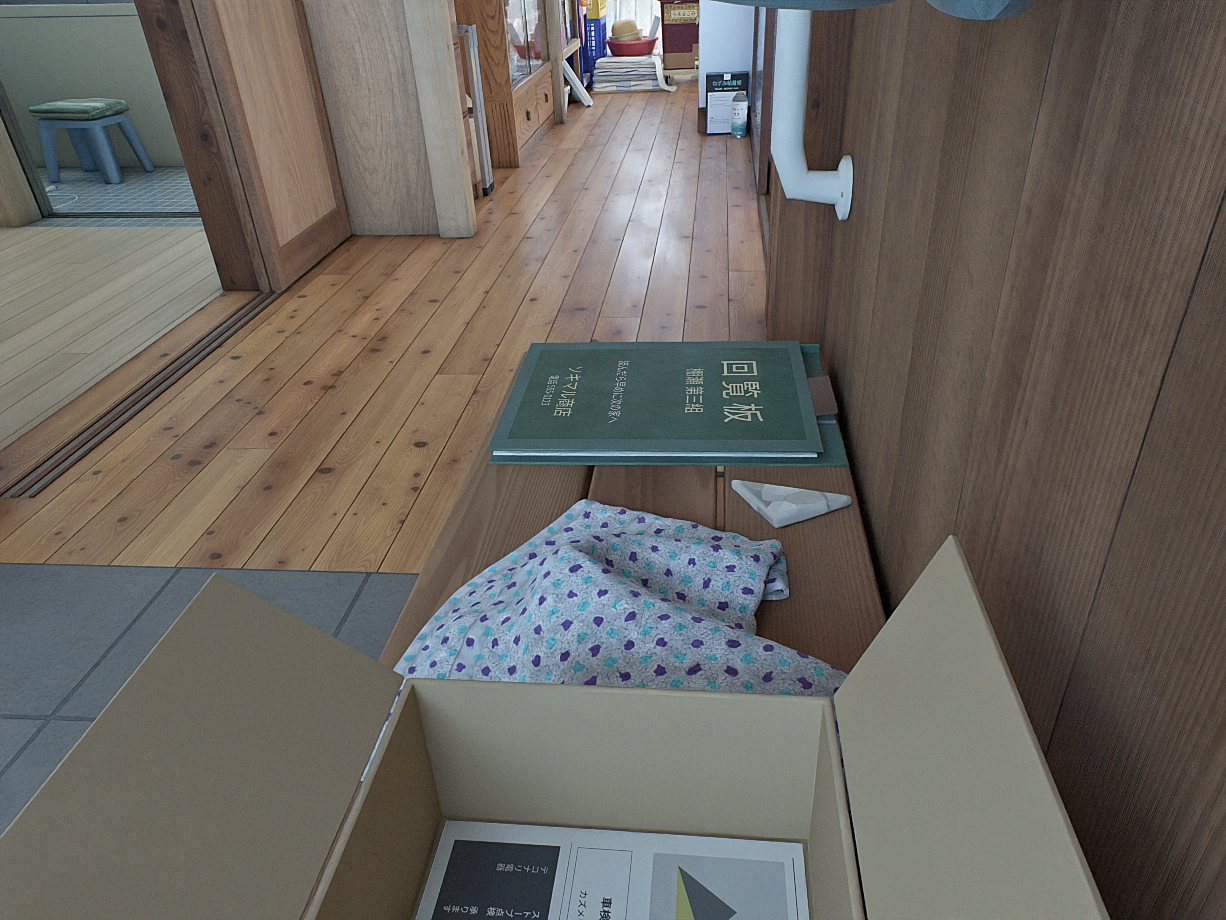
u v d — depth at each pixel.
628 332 2.068
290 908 0.319
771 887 0.421
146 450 1.679
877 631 0.583
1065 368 0.322
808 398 0.837
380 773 0.379
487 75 3.428
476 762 0.442
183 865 0.308
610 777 0.437
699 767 0.426
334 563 1.343
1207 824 0.230
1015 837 0.249
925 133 0.547
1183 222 0.245
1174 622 0.246
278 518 1.457
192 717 0.344
